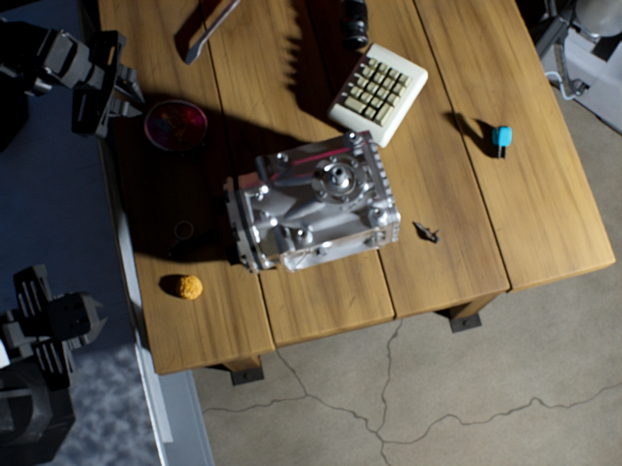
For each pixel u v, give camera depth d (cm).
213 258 108.0
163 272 107.3
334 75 117.4
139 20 121.1
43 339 74.6
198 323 105.0
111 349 116.6
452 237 108.8
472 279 106.8
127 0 122.5
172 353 103.6
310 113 115.2
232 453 175.1
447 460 174.3
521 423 176.8
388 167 112.3
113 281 120.1
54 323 72.2
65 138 128.4
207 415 178.1
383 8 121.5
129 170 112.4
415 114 115.1
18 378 106.9
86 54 85.6
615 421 176.4
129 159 113.0
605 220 193.4
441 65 117.9
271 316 105.2
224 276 107.1
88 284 120.0
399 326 184.9
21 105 129.7
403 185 111.4
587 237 108.6
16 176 126.2
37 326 74.4
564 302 186.4
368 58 112.4
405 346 183.3
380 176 96.1
